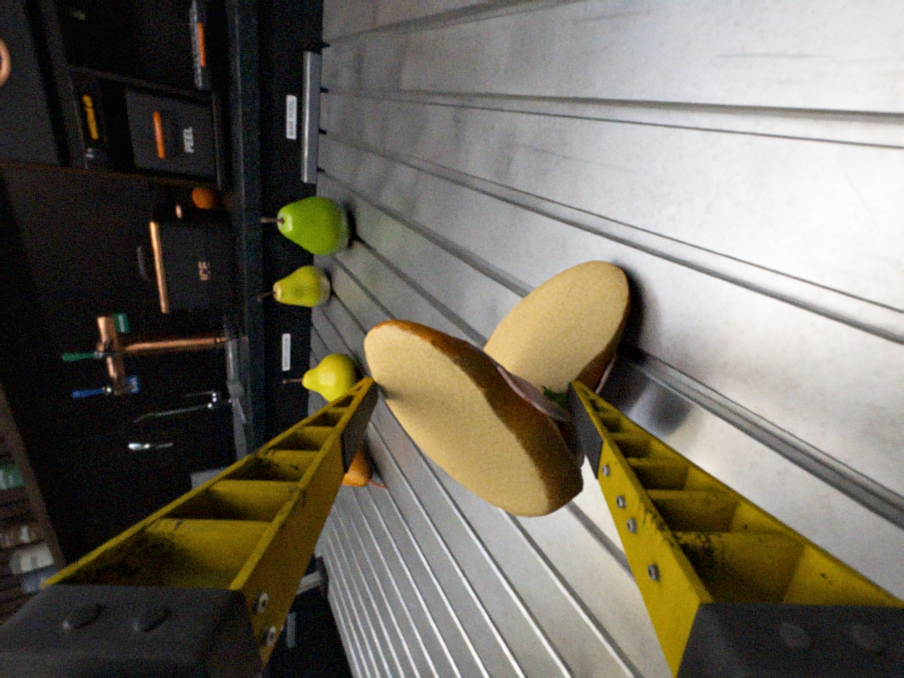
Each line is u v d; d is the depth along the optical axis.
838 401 0.147
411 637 0.502
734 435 0.177
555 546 0.276
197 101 0.865
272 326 1.004
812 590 0.087
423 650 0.475
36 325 1.270
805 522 0.158
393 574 0.534
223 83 0.918
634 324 0.212
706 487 0.110
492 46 0.283
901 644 0.067
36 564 1.456
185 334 1.304
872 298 0.137
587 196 0.229
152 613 0.070
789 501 0.162
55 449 1.465
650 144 0.196
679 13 0.180
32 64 0.693
